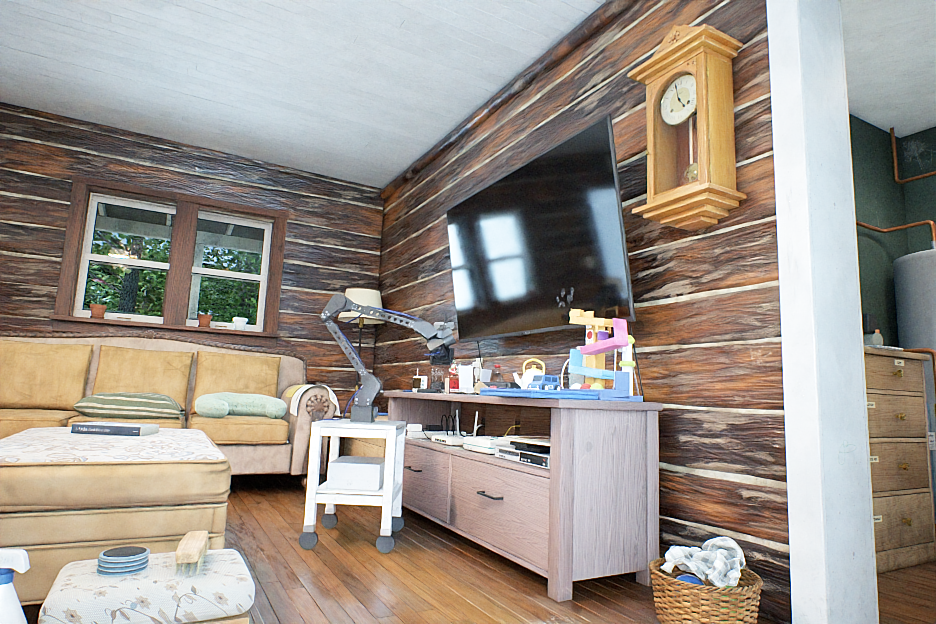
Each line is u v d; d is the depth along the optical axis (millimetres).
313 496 2174
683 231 2038
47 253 3798
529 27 2737
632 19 2398
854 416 1618
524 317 2614
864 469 1613
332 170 4653
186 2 2681
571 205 2284
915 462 2334
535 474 1882
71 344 3453
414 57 3032
